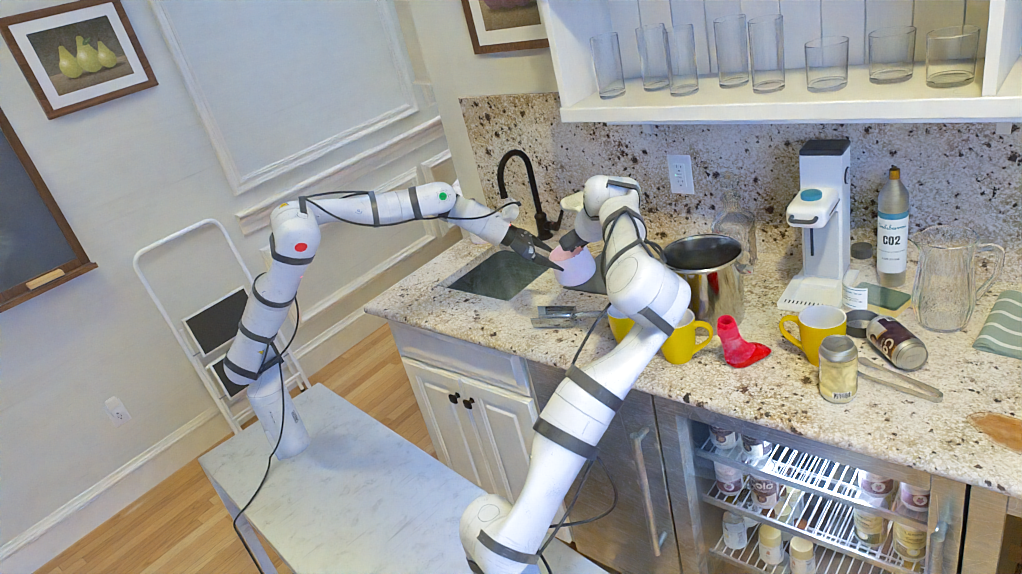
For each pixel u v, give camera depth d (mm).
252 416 3402
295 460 1726
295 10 3281
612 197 1176
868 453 1183
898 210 1474
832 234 1558
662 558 1833
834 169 1489
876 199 1580
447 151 4142
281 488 1642
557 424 950
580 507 1970
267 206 3288
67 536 2837
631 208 1135
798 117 1347
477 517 975
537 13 1925
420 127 3921
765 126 1660
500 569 940
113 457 2947
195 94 2960
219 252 3171
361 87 3626
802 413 1281
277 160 3323
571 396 954
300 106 3374
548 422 957
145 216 2903
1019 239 1434
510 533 935
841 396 1263
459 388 2069
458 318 1904
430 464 1596
